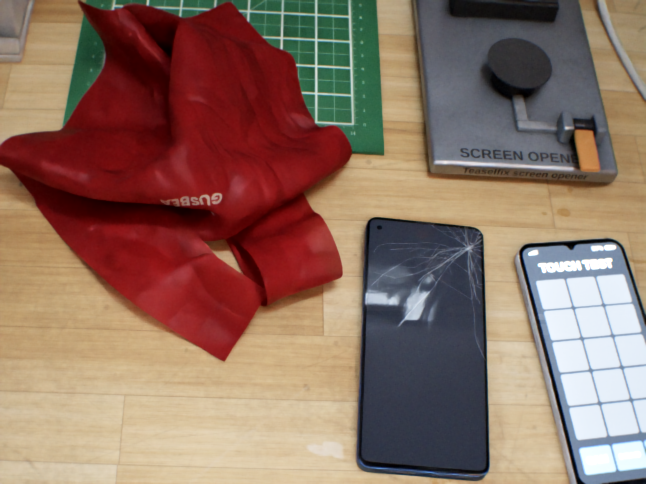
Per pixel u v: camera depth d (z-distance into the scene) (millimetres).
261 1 693
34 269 575
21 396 535
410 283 574
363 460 520
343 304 576
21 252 581
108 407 535
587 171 605
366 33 683
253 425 535
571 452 528
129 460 521
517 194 624
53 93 643
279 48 670
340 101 649
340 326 569
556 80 652
